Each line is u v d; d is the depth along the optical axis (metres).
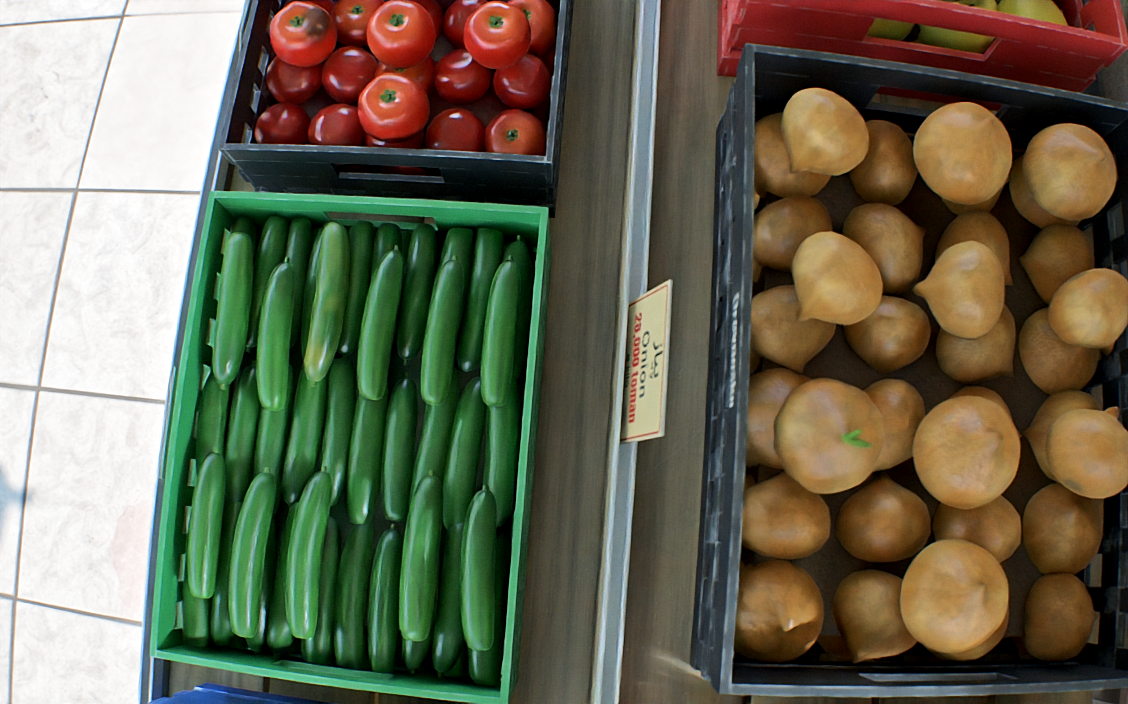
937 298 0.542
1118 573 0.557
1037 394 0.601
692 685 0.622
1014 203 0.629
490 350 0.733
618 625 0.609
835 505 0.588
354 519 0.738
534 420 0.794
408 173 0.866
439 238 0.814
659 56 0.719
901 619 0.539
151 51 1.743
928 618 0.497
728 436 0.550
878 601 0.544
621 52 0.939
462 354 0.766
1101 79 0.721
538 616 0.826
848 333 0.605
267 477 0.719
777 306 0.583
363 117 0.771
